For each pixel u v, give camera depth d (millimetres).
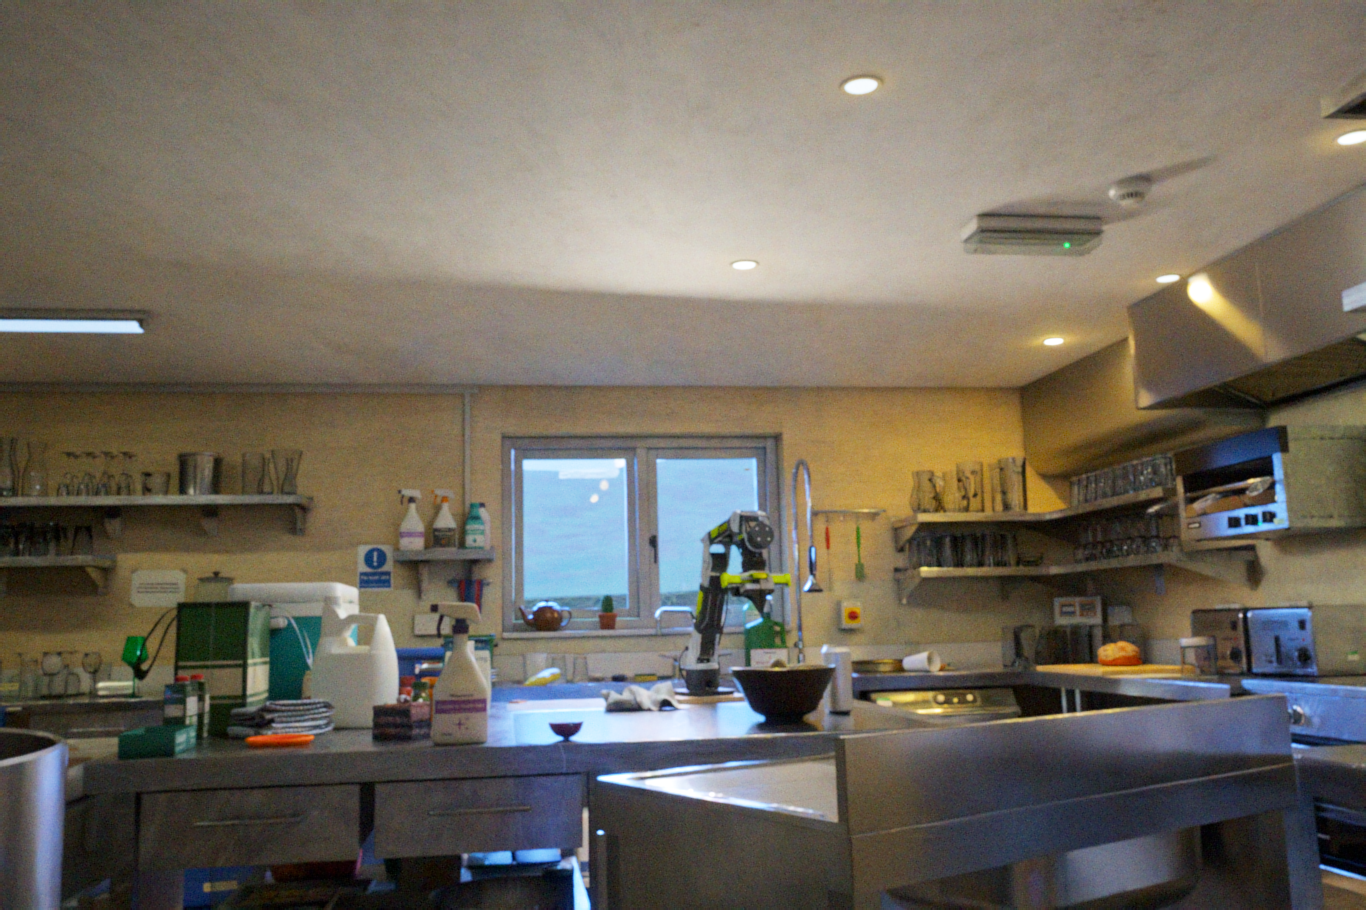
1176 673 4156
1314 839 1717
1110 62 2336
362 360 4702
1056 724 1430
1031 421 5489
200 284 3640
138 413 4999
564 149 2690
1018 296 4016
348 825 2124
